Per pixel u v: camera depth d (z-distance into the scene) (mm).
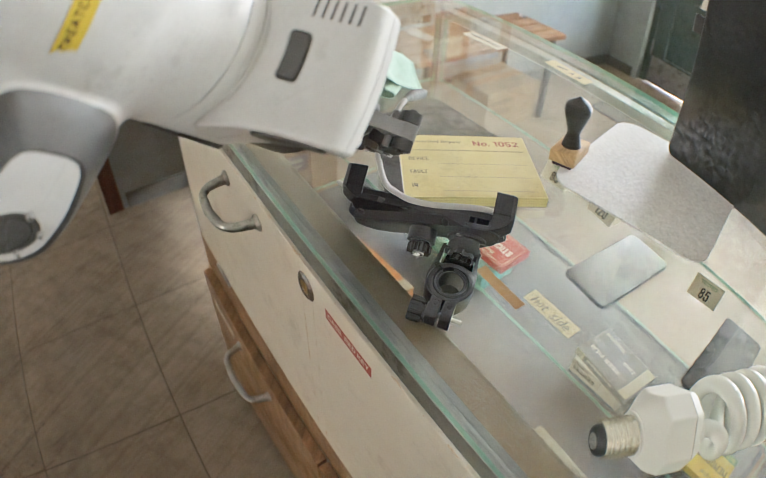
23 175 157
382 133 326
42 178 165
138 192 1941
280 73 200
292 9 200
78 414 1290
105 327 1526
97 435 1250
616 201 489
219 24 182
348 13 197
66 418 1274
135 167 1883
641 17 2780
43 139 153
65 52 140
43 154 157
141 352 1467
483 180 489
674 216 476
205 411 1341
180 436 1278
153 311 1585
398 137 309
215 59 188
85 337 1491
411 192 472
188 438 1276
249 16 191
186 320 1566
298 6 200
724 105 465
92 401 1327
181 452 1244
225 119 207
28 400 1298
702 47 464
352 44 197
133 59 162
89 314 1560
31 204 170
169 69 180
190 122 212
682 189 511
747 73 421
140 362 1441
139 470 1192
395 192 391
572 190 499
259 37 200
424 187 478
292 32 199
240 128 210
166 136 1886
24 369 1375
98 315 1559
